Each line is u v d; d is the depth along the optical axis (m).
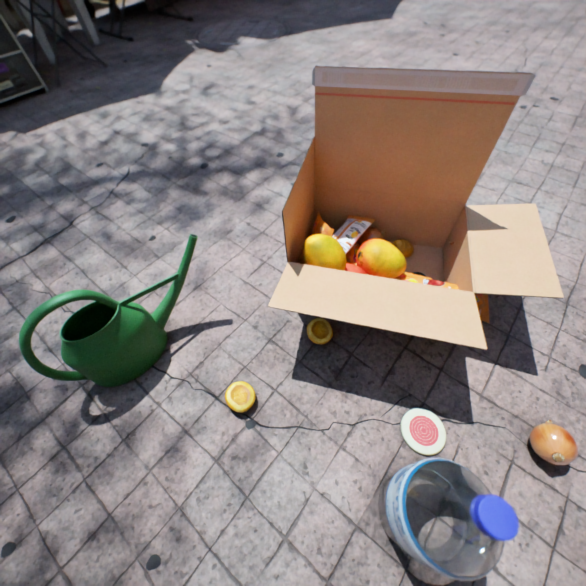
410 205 0.920
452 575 0.424
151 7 2.923
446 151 0.768
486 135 0.715
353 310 0.655
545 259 0.705
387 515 0.550
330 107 0.755
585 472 0.649
